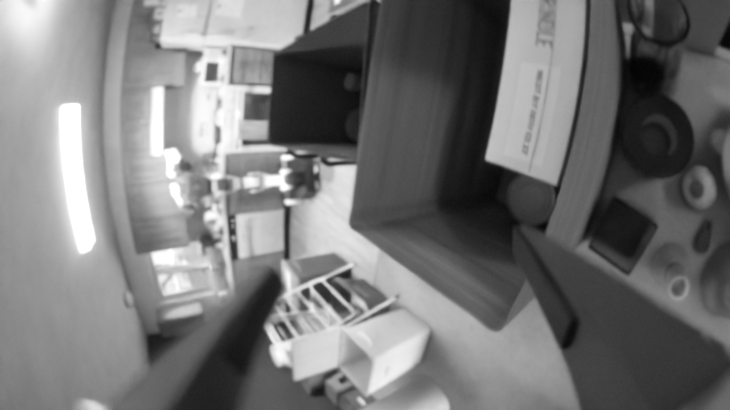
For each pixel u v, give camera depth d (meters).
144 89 2.247
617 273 0.316
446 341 1.791
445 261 0.257
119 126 2.396
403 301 2.110
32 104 0.709
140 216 2.653
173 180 2.805
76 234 1.461
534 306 1.269
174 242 3.031
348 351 1.934
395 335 1.788
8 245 0.540
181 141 2.981
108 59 1.995
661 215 0.253
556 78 0.154
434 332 1.876
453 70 0.304
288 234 3.856
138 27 1.895
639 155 0.227
